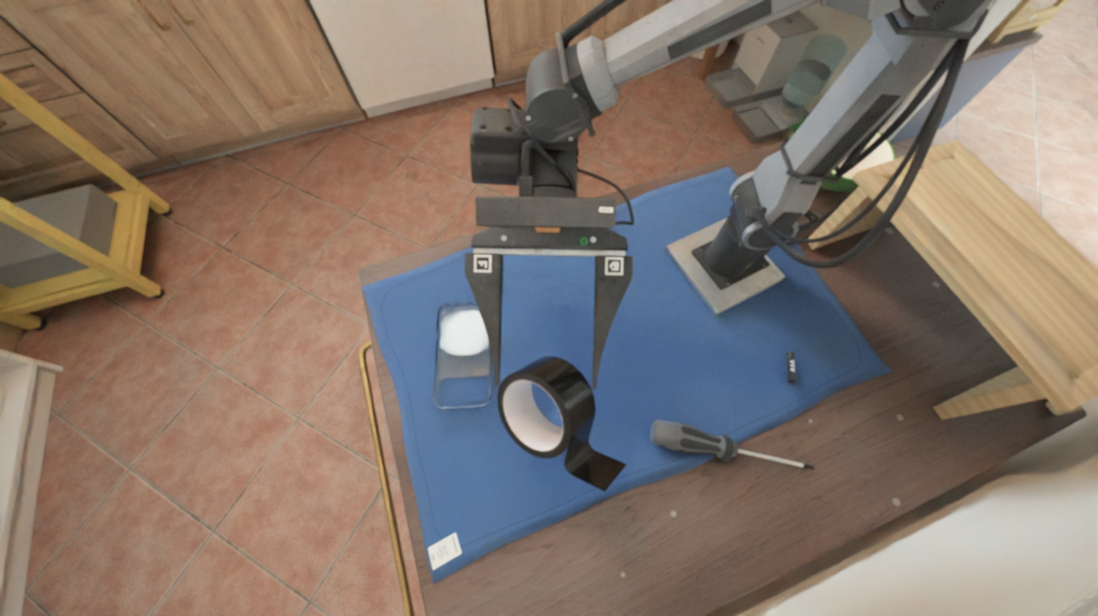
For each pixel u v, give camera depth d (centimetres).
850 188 64.9
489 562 46.4
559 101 33.2
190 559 110.5
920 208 51.0
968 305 46.1
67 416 127.1
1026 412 53.8
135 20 124.0
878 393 55.0
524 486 49.7
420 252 64.6
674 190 70.1
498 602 44.7
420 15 150.2
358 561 110.7
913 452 51.6
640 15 183.8
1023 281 46.4
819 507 48.9
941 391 55.1
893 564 43.3
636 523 48.2
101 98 137.3
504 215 35.7
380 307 60.2
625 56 31.2
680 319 59.5
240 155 175.9
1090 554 31.3
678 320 59.5
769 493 49.6
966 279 46.5
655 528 47.9
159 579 108.4
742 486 49.9
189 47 134.6
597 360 41.8
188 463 121.3
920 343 58.1
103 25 122.0
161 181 169.5
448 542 47.1
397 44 155.9
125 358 135.6
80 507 115.8
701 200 69.1
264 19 135.8
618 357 57.0
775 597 47.4
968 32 26.7
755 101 183.8
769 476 50.4
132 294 146.2
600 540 47.4
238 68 145.3
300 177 170.4
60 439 124.0
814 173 42.1
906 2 25.8
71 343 137.8
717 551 46.9
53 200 133.5
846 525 48.0
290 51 146.7
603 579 45.7
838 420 53.4
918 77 32.3
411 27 152.6
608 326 41.6
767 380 55.7
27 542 110.9
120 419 126.8
